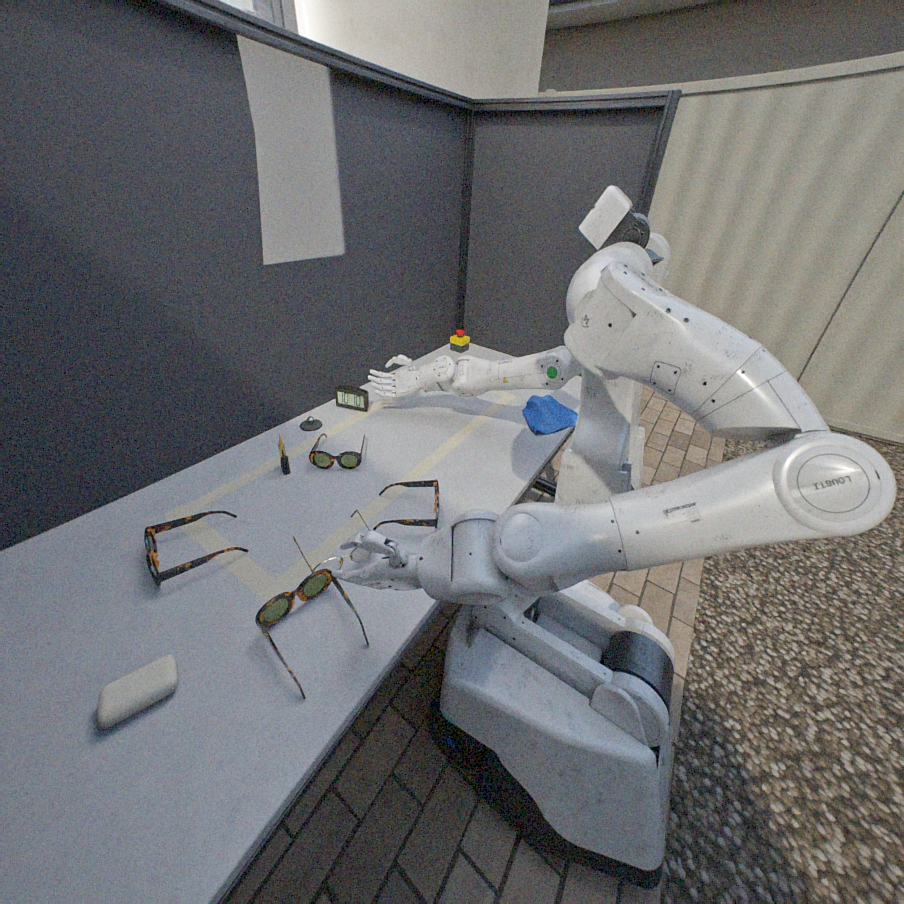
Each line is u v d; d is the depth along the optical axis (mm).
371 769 1192
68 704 613
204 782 543
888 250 2678
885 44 3229
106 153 778
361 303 1383
